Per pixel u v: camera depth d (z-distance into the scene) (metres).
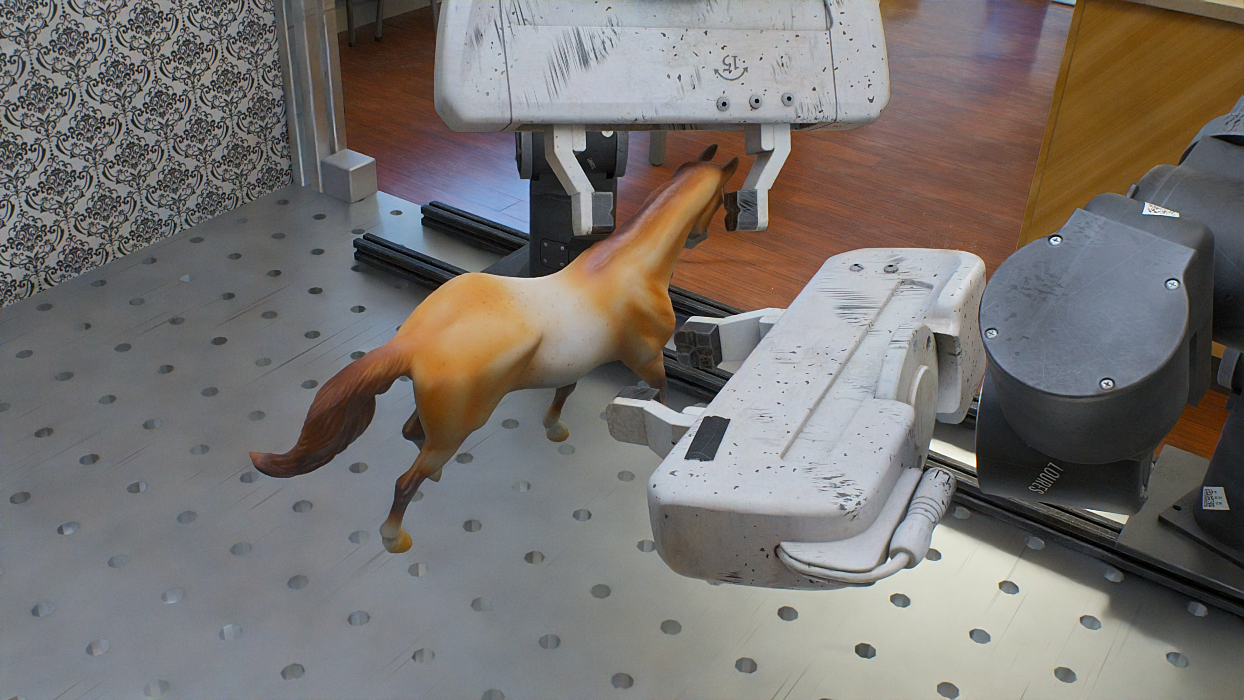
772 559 0.387
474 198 3.266
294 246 1.083
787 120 0.528
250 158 1.139
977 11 4.969
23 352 0.924
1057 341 0.352
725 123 0.549
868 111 0.535
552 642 0.697
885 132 3.791
